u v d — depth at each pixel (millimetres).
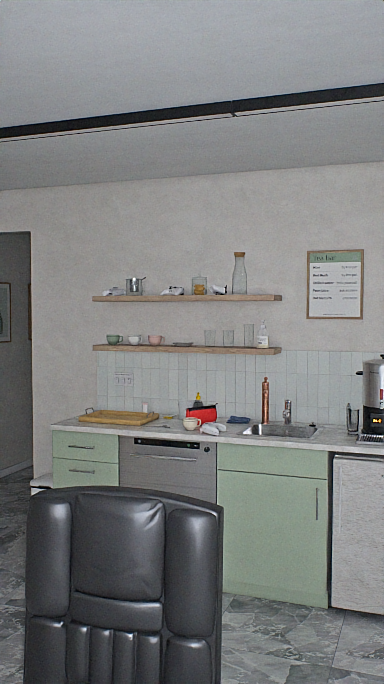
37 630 1567
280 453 3402
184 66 2258
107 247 4361
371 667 2858
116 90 2507
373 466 3242
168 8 1820
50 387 4571
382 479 3229
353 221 3789
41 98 2602
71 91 2518
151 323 4274
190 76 2355
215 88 2484
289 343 3956
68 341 4502
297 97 2533
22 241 6347
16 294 6270
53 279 4520
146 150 3462
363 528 3273
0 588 3667
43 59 2193
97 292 4404
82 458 3825
